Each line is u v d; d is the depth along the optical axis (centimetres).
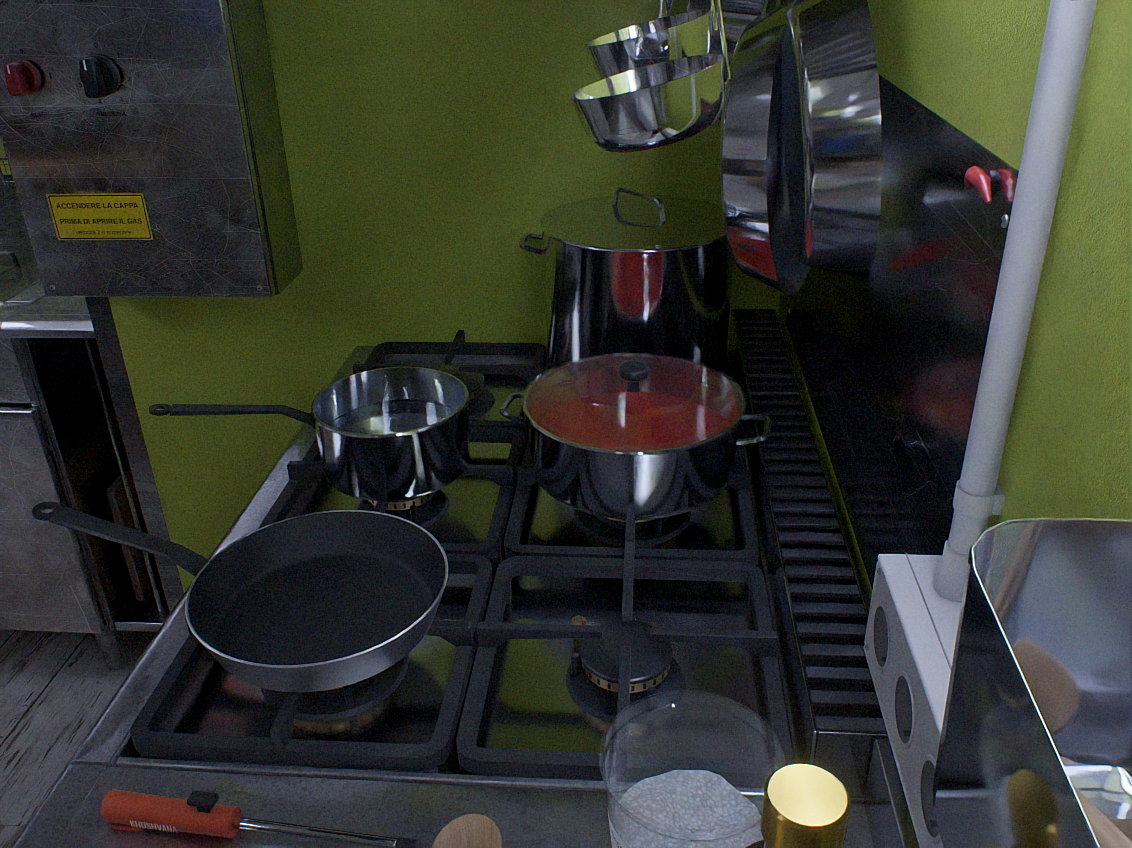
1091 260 45.6
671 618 100.5
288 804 77.0
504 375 155.1
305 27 140.9
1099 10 45.0
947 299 67.0
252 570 96.9
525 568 103.6
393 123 146.4
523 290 157.2
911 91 77.8
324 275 158.8
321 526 100.3
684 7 135.6
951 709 31.6
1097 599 32.7
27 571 203.8
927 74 73.3
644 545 112.3
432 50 141.0
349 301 160.6
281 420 172.4
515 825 74.8
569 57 139.9
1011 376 52.6
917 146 75.0
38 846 73.8
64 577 203.7
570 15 137.3
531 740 86.0
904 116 79.0
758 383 128.5
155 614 214.1
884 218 85.3
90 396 201.9
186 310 163.8
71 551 200.2
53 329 174.0
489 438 130.4
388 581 96.5
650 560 103.2
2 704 214.6
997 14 58.5
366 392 122.0
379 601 93.7
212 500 181.8
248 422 173.1
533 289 157.0
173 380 170.3
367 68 142.9
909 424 76.2
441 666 94.8
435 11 138.4
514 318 159.6
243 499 181.1
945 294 67.4
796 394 125.7
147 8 127.9
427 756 79.7
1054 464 49.4
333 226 154.7
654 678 88.1
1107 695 34.4
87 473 201.3
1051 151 46.9
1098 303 44.8
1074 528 31.6
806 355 126.1
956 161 65.4
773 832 39.5
